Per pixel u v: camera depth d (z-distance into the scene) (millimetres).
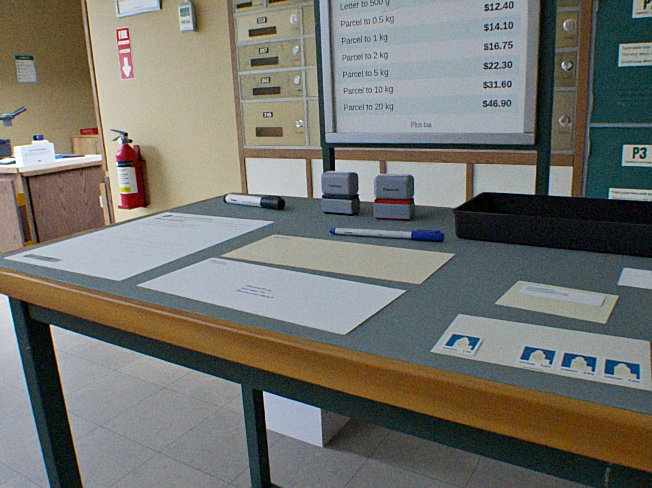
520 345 376
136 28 2536
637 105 1554
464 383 333
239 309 464
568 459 345
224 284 529
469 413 335
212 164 2486
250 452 1127
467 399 334
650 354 353
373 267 560
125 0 2525
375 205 766
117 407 2038
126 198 2686
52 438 711
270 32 2430
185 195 2626
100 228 801
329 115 867
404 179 739
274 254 623
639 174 1598
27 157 3435
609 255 564
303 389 452
